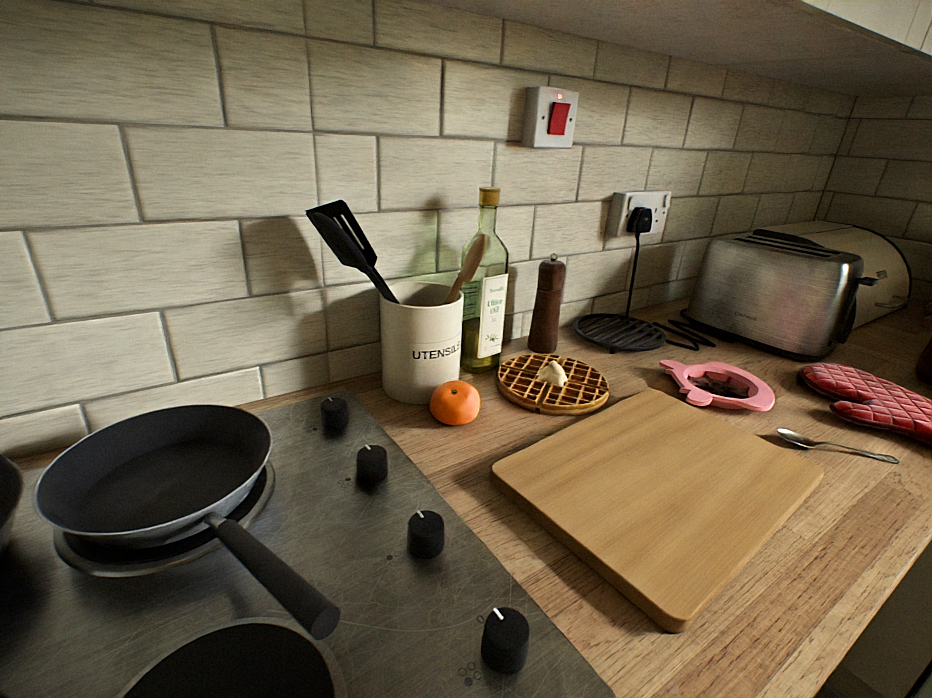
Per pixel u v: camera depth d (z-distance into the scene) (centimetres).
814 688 35.8
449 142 70.1
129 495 47.4
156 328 57.6
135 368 58.0
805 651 38.3
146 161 51.0
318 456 56.4
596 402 69.5
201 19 49.4
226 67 51.9
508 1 57.4
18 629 36.0
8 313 49.3
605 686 34.5
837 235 117.4
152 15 47.2
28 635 35.7
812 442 65.1
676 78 92.0
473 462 57.9
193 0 48.3
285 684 32.8
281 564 34.5
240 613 38.1
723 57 86.3
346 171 63.3
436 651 36.2
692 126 100.1
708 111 101.2
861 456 63.3
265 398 68.6
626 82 85.4
